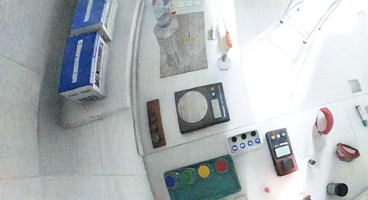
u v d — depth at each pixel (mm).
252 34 1840
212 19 821
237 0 1794
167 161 539
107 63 170
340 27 2769
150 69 550
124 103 202
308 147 1012
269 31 1988
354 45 2843
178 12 680
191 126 623
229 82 827
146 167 458
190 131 637
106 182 181
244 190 736
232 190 695
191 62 706
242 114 834
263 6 2011
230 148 748
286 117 982
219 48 825
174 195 512
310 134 1043
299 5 2146
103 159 193
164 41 465
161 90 583
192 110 631
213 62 790
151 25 560
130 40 223
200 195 596
